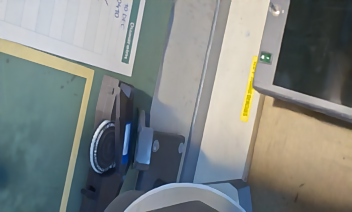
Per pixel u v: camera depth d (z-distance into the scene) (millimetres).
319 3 493
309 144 671
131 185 552
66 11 376
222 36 743
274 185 698
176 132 656
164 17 542
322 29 487
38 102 368
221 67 744
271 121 713
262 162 715
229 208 120
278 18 521
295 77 500
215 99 744
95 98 442
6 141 344
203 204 111
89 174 455
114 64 460
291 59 506
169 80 597
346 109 462
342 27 474
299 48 501
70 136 417
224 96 734
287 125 696
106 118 437
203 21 665
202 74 706
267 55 523
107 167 455
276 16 523
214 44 716
